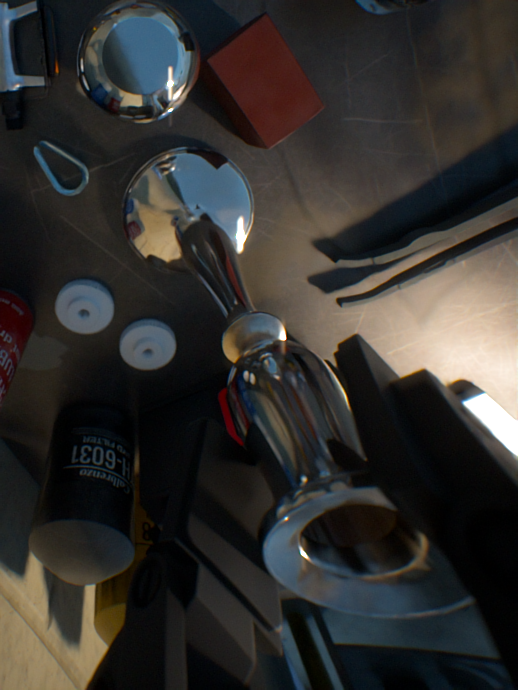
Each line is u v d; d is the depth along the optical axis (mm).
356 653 1481
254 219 310
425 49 251
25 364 386
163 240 306
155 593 68
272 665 1507
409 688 1502
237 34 228
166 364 369
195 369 368
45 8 253
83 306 334
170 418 350
